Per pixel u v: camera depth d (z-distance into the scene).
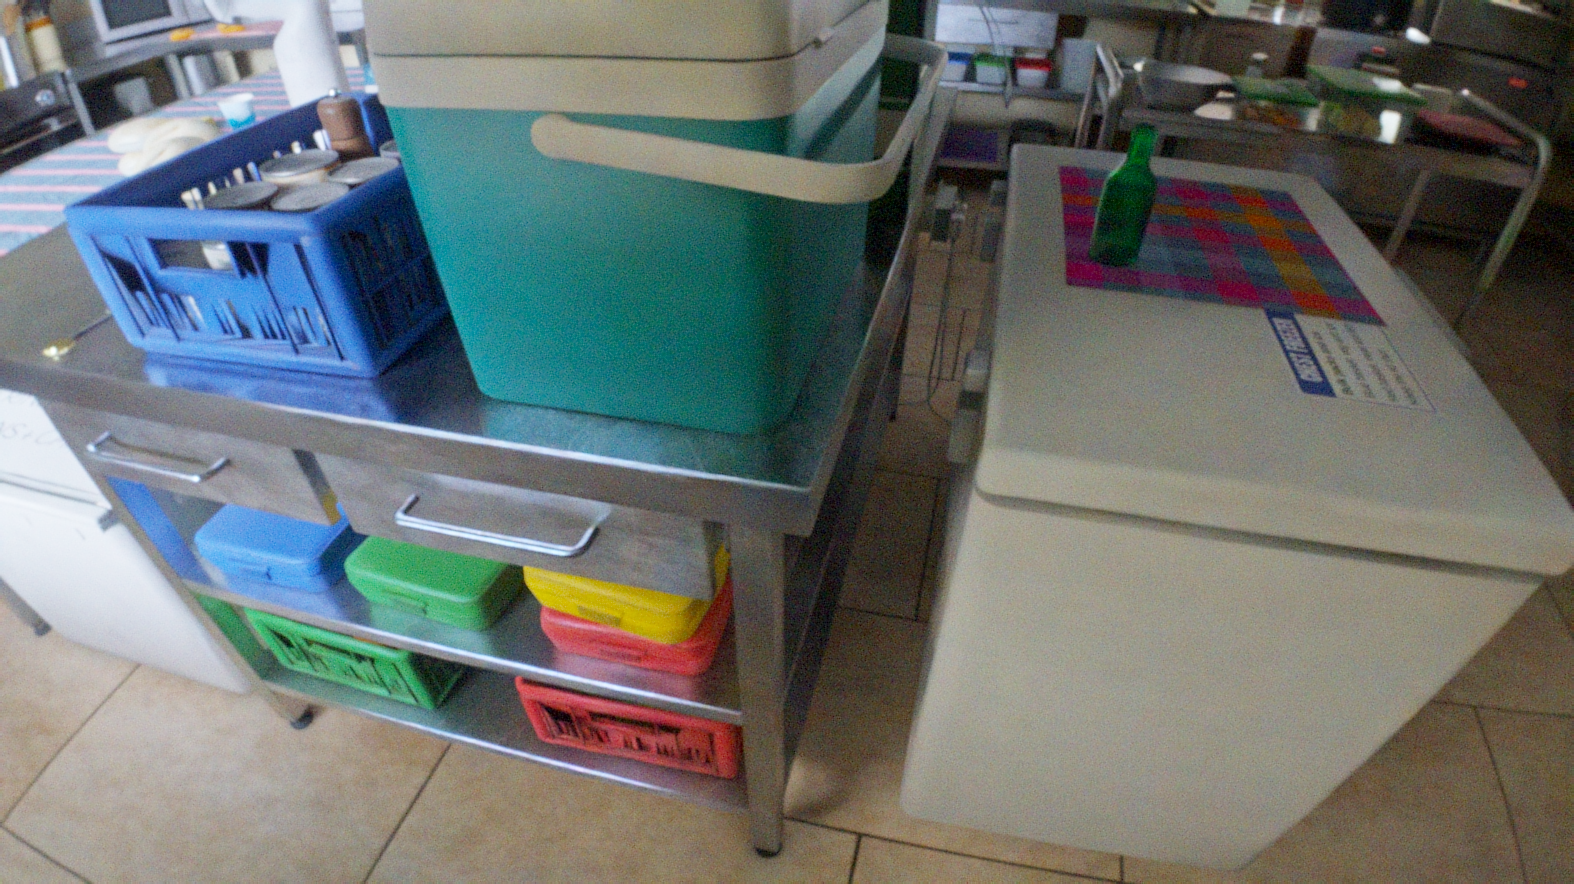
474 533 0.686
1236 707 0.841
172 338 0.711
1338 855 1.155
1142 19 2.791
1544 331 2.592
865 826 1.227
